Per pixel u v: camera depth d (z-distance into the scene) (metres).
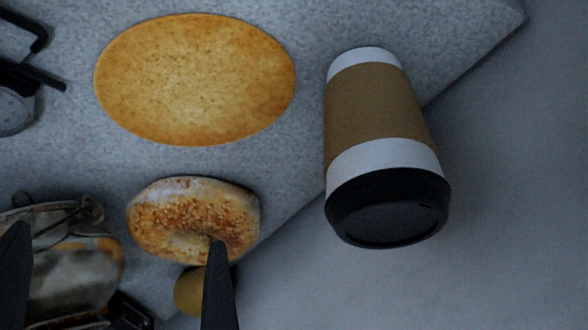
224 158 0.504
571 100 0.386
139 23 0.393
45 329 0.468
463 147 0.448
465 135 0.450
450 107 0.468
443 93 0.478
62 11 0.382
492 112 0.435
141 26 0.392
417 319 0.442
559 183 0.379
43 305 0.461
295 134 0.488
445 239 0.441
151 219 0.507
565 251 0.364
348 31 0.412
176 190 0.507
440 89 0.461
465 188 0.438
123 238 0.584
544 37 0.414
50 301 0.462
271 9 0.394
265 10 0.394
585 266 0.351
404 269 0.465
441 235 0.444
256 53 0.417
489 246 0.409
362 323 0.486
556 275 0.365
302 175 0.529
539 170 0.393
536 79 0.411
